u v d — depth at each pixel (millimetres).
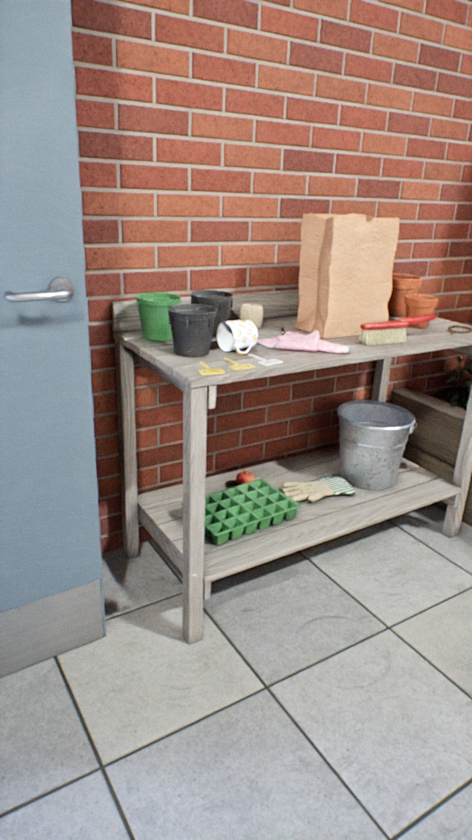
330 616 1784
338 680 1552
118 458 1929
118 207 1650
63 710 1428
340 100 1923
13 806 1204
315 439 2400
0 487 1329
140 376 1870
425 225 2322
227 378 1398
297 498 1975
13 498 1356
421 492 2093
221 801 1233
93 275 1677
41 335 1266
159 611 1773
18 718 1401
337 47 1852
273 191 1900
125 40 1515
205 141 1725
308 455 2344
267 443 2265
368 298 1799
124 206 1658
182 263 1814
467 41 2120
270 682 1537
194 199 1764
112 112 1556
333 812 1221
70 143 1170
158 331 1647
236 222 1866
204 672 1558
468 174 2354
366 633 1722
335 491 2028
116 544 2042
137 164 1642
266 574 1965
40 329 1261
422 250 2361
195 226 1795
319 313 1787
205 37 1619
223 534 1718
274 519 1831
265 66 1742
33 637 1515
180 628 1709
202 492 1482
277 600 1843
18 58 1071
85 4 1438
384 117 2037
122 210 1659
